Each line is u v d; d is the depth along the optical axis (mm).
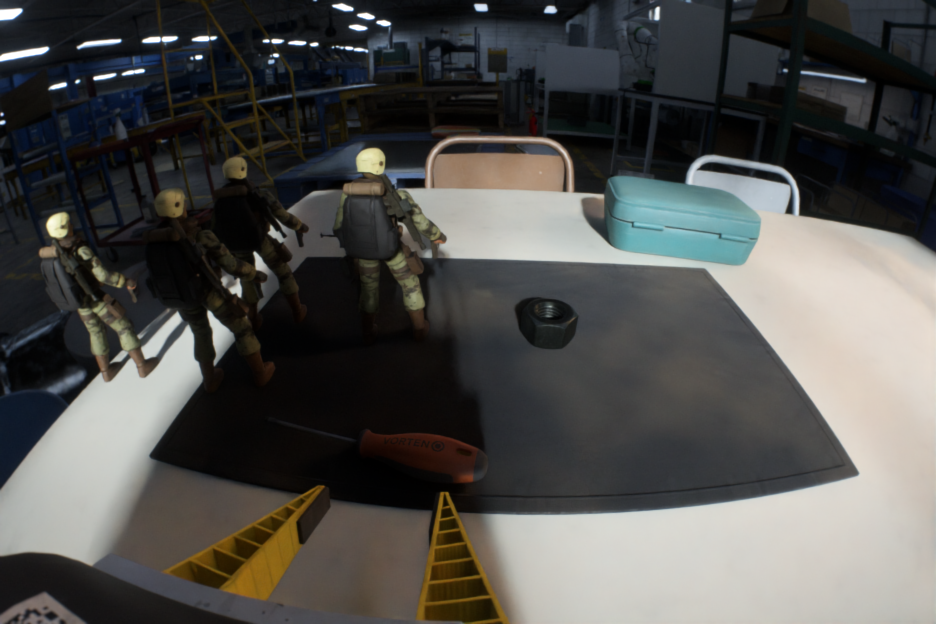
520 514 201
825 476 191
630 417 255
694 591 152
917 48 1352
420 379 292
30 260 2463
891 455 193
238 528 184
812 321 352
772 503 187
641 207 454
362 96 2538
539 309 336
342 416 259
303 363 305
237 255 309
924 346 296
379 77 7430
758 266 466
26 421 452
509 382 289
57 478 182
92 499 178
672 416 253
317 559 175
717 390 272
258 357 274
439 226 566
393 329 347
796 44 1019
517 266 449
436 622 53
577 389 281
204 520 184
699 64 2329
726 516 186
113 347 549
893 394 245
